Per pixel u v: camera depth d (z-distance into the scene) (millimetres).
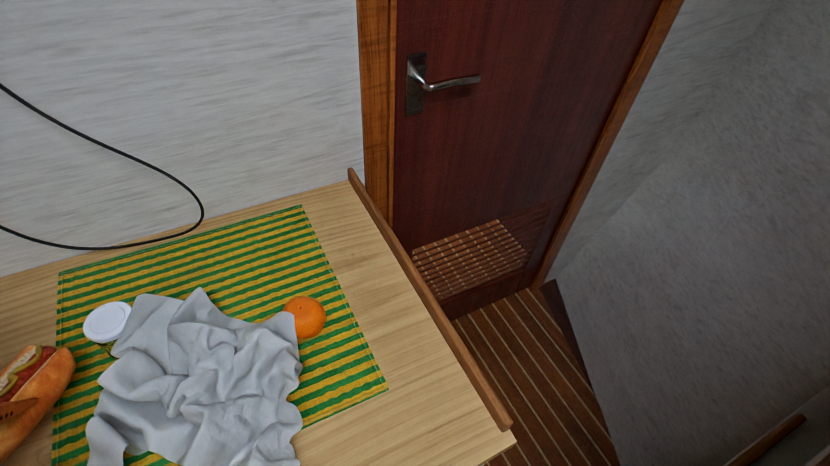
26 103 466
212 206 706
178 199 667
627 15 846
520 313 1582
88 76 498
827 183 919
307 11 560
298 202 753
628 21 860
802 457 680
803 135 970
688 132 1330
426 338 588
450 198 1003
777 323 997
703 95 1213
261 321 591
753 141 1101
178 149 610
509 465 1235
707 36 1018
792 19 994
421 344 581
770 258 1043
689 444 1098
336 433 499
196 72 549
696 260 1210
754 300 1052
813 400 745
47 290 608
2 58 451
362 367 554
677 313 1218
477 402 532
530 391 1385
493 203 1106
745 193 1125
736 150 1154
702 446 1069
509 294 1608
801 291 969
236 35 541
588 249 1588
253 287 628
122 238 670
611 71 948
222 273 642
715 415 1062
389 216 922
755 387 1002
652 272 1324
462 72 755
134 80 523
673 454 1126
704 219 1221
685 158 1326
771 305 1017
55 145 533
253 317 594
